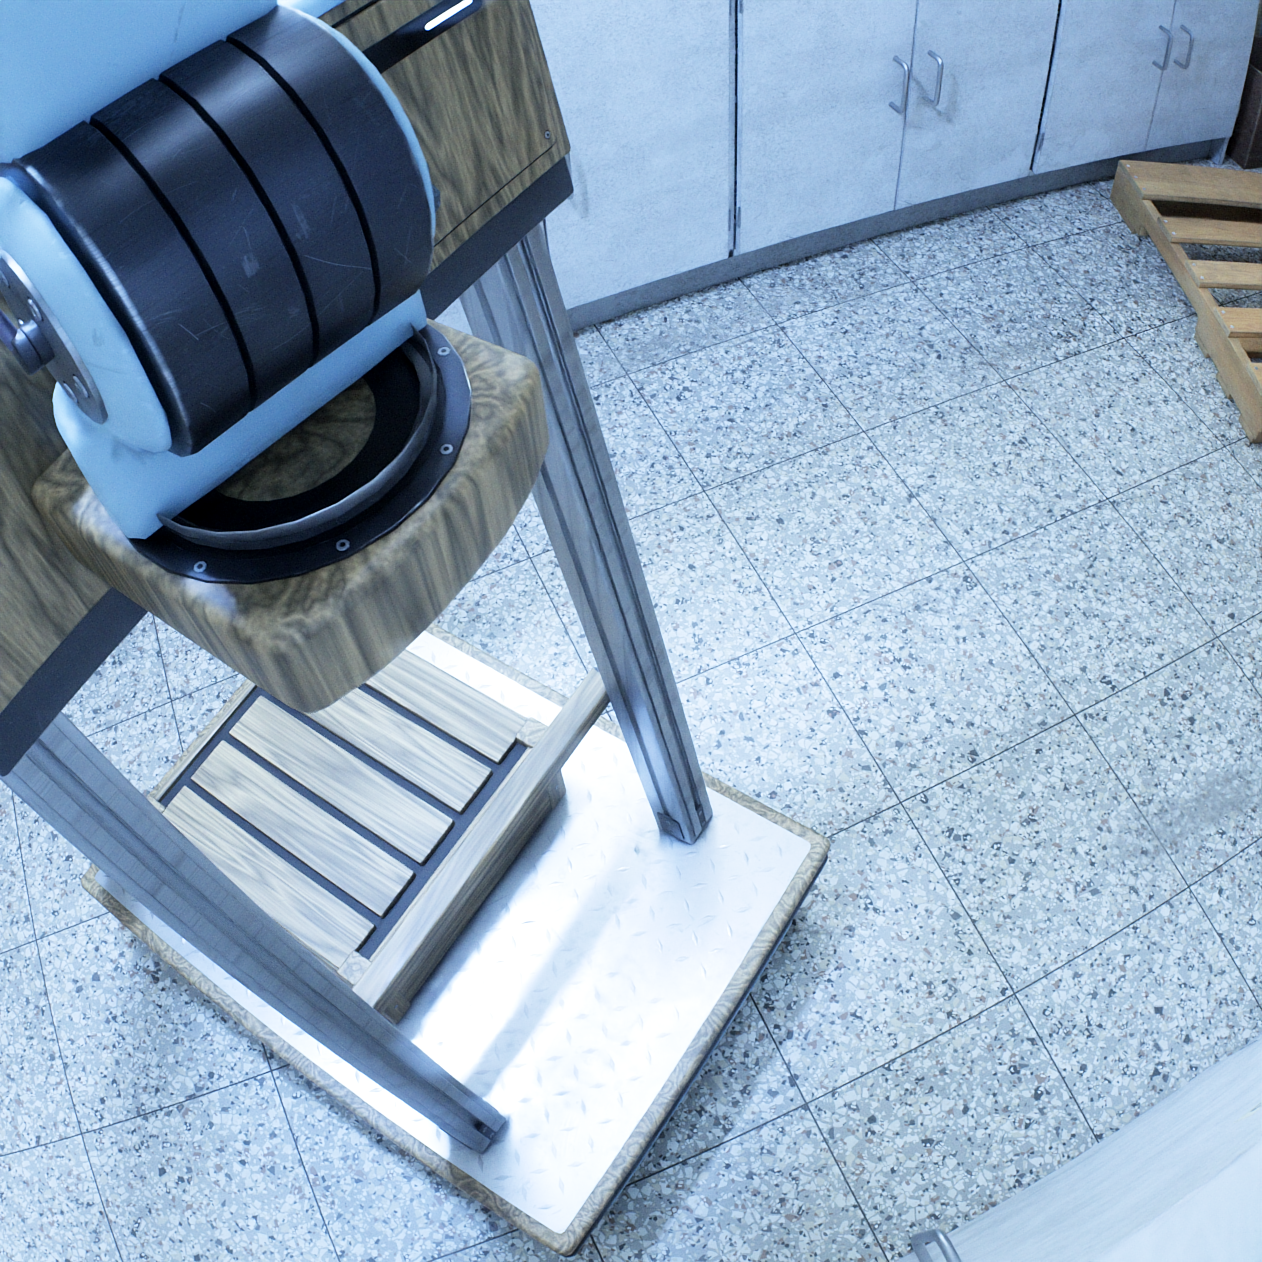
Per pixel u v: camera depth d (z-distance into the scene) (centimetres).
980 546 167.5
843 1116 123.6
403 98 50.1
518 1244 117.6
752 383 189.6
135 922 124.8
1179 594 160.1
